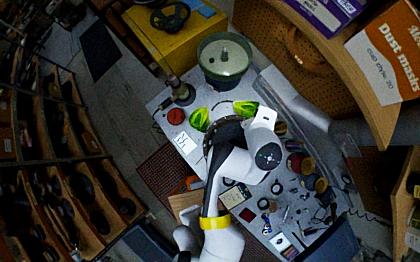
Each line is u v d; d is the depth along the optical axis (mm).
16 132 432
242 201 786
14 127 419
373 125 168
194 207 958
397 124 186
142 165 1677
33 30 1461
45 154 766
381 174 326
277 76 643
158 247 1296
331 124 477
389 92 134
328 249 716
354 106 394
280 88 638
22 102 665
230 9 629
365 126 303
